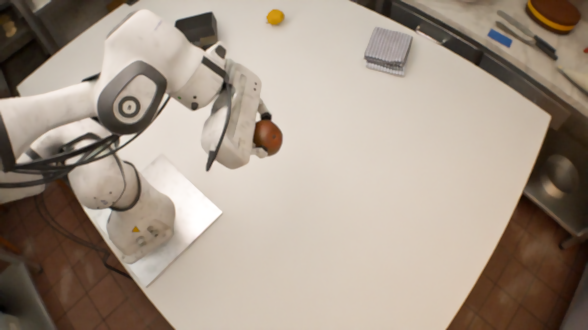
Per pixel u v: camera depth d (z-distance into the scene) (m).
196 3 1.447
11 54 2.114
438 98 1.071
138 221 0.796
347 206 0.903
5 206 1.981
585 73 1.020
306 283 0.807
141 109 0.444
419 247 0.830
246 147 0.544
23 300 1.444
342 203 0.909
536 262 1.567
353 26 1.279
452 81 1.107
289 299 0.790
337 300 0.781
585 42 1.195
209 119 0.541
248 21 1.337
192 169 0.994
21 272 1.526
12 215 1.940
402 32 1.250
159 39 0.436
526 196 1.598
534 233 1.654
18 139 0.394
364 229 0.867
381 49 1.115
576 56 1.148
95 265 1.746
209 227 0.898
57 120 0.481
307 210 0.906
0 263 1.759
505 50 1.167
